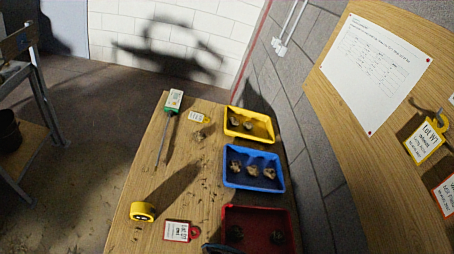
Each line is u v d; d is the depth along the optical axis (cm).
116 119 183.3
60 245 90.3
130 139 172.1
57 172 124.2
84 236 101.9
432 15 25.7
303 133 81.1
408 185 29.8
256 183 74.7
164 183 63.9
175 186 64.4
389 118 38.8
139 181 61.3
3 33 144.0
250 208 62.5
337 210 51.1
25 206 94.6
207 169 73.4
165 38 229.9
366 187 41.6
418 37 30.0
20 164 95.9
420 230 23.4
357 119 50.2
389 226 31.3
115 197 130.1
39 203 101.8
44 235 89.1
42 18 189.0
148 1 195.1
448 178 19.4
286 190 76.5
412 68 32.5
